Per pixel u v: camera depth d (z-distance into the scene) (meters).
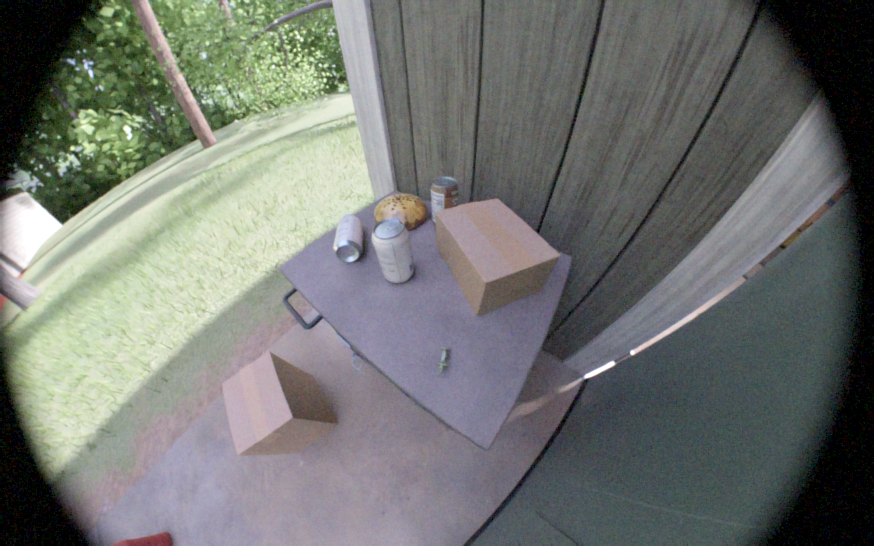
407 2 0.286
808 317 0.088
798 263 0.119
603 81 0.229
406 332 0.351
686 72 0.149
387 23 0.338
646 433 0.255
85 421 0.452
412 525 0.456
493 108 0.370
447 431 0.650
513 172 0.443
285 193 1.983
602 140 0.289
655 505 0.146
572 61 0.235
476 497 0.503
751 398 0.121
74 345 0.809
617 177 0.309
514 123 0.367
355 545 0.410
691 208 0.246
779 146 0.110
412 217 0.511
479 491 0.514
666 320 0.371
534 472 0.495
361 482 0.542
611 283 0.446
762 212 0.156
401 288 0.414
